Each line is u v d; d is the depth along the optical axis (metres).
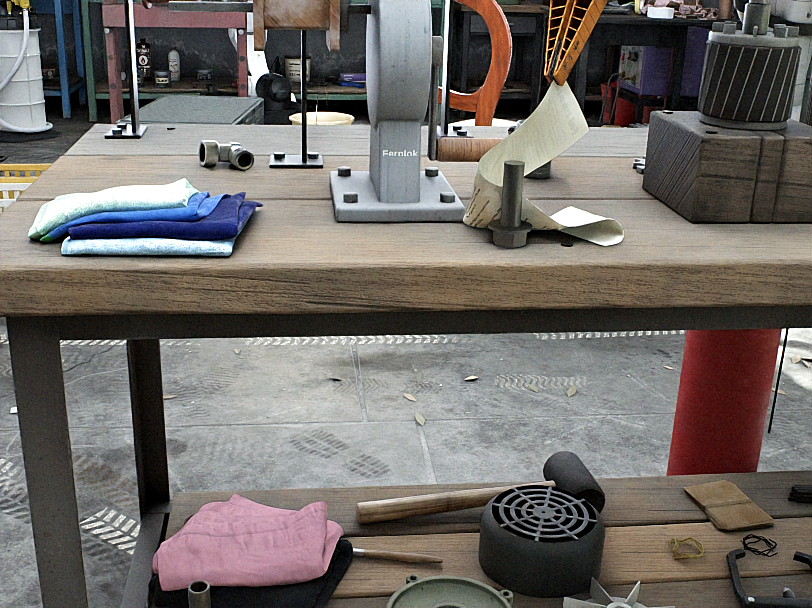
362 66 6.258
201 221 0.751
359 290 0.725
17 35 4.837
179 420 2.144
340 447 2.050
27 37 4.813
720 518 1.337
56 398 0.760
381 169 0.826
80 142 1.111
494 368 2.454
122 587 1.586
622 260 0.743
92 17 5.976
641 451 2.066
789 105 0.855
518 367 2.463
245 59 4.164
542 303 0.745
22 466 1.938
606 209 0.886
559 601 1.172
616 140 1.207
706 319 0.801
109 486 1.878
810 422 2.212
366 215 0.818
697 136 0.831
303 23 0.804
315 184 0.946
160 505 1.385
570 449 2.068
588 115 6.200
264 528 1.247
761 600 1.145
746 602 1.143
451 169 1.025
